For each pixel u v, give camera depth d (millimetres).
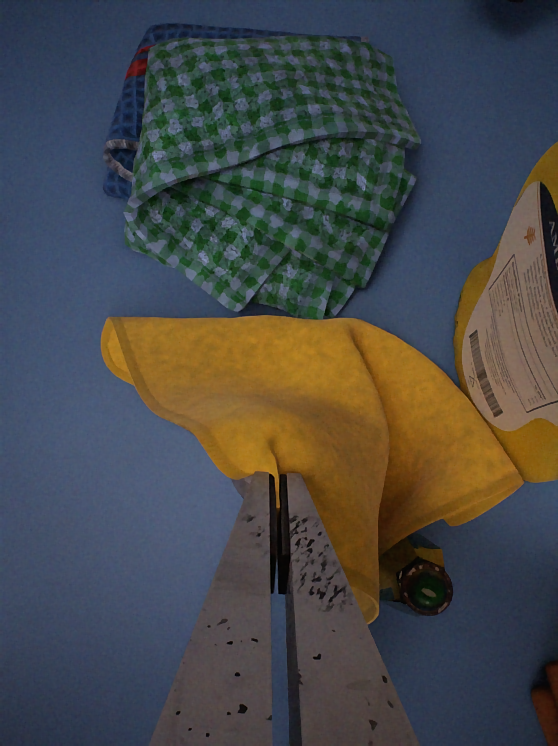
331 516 184
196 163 259
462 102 312
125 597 273
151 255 294
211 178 270
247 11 338
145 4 346
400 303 291
